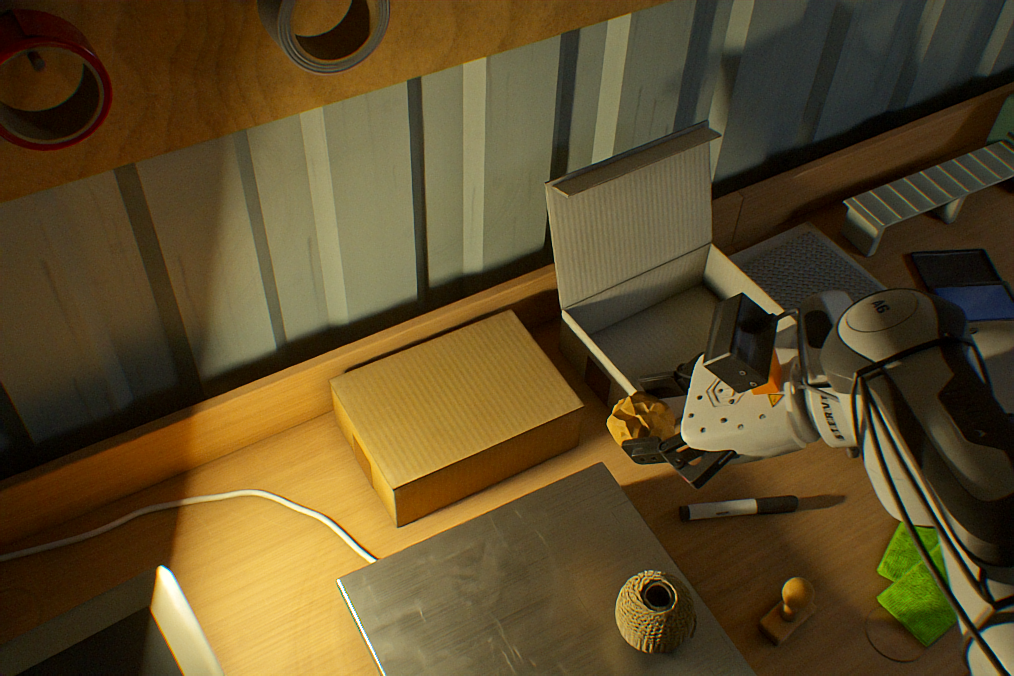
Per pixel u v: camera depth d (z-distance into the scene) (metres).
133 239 1.068
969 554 0.568
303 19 0.964
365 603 1.046
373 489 1.200
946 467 0.602
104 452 1.113
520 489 1.209
